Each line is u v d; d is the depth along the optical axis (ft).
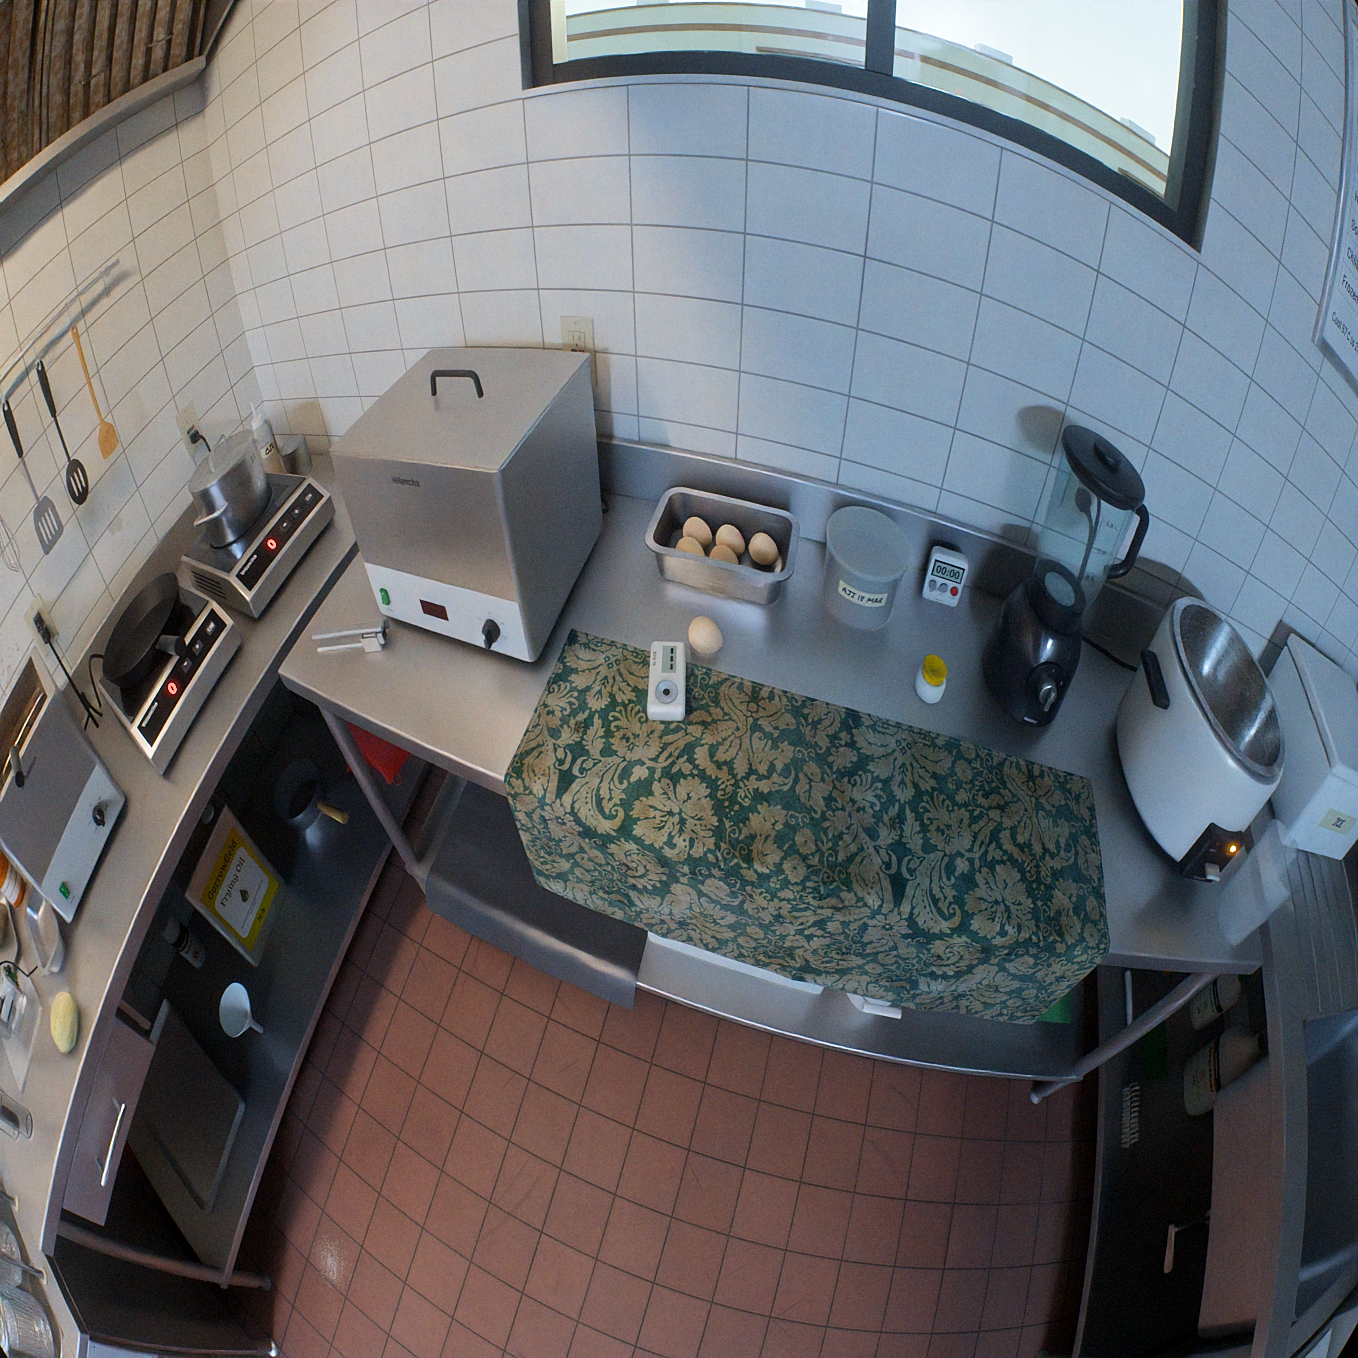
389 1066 4.091
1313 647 2.075
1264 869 1.854
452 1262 3.169
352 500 2.566
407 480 2.361
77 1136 1.098
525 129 2.481
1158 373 2.010
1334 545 1.633
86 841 1.866
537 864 2.914
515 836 4.687
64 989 1.467
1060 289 2.078
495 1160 3.734
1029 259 2.074
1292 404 1.503
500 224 2.873
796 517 3.401
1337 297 0.914
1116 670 2.820
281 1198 3.137
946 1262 3.047
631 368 3.241
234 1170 2.677
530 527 2.529
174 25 1.495
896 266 2.398
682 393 3.241
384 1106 3.872
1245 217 1.207
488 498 2.276
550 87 2.280
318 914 4.147
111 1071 1.512
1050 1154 3.369
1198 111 1.131
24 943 1.480
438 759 2.646
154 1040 3.013
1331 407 1.275
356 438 2.456
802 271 2.593
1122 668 2.828
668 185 2.522
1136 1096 2.953
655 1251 3.366
